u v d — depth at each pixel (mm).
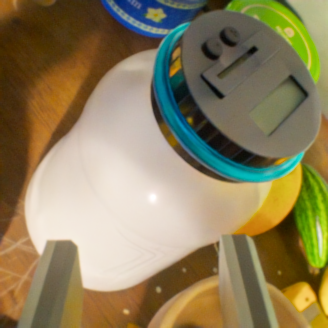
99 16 509
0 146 416
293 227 514
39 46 467
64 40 481
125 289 417
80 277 174
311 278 500
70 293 154
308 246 495
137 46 515
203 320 370
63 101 457
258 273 152
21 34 463
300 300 448
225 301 162
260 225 433
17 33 462
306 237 494
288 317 354
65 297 147
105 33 504
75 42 485
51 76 461
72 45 482
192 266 450
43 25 477
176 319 341
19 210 404
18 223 400
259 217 426
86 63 482
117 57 499
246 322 132
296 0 556
